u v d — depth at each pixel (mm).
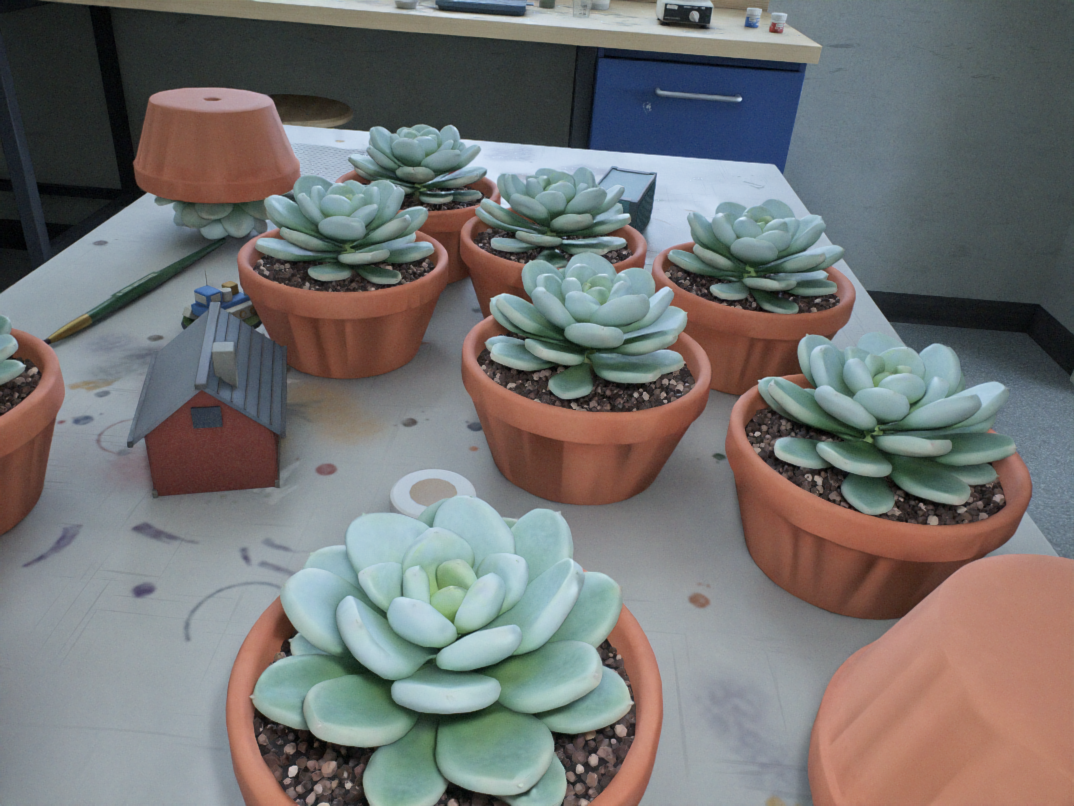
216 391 370
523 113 2601
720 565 379
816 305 505
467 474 424
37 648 314
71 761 276
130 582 346
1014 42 2439
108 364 493
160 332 531
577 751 234
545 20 1936
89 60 2588
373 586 222
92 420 443
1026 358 2695
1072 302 2648
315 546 371
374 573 224
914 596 342
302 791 217
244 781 210
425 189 623
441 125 2631
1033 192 2645
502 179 551
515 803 210
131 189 2699
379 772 210
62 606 333
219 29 2526
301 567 360
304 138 941
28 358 392
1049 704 193
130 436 373
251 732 221
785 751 297
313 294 451
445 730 215
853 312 630
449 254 602
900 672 217
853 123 2569
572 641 224
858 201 2684
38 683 301
